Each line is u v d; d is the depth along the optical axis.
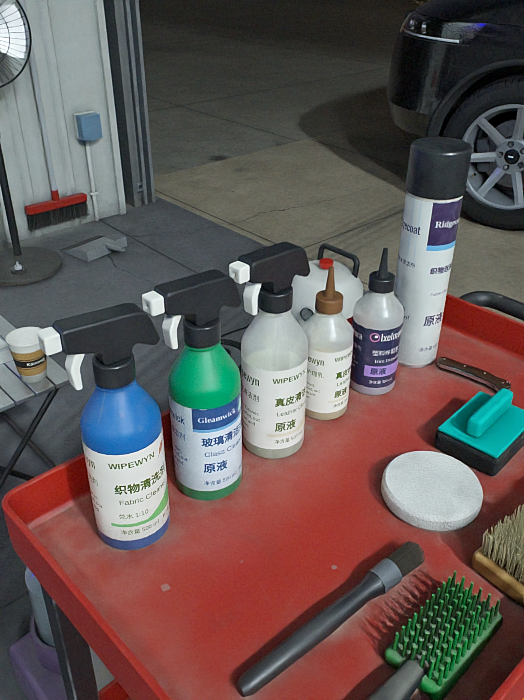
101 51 3.292
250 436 0.742
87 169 3.503
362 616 0.580
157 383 2.358
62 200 3.402
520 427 0.750
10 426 2.153
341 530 0.662
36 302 2.855
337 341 0.813
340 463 0.744
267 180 4.236
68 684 0.760
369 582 0.586
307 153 4.738
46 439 2.100
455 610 0.560
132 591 0.600
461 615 0.556
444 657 0.526
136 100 3.559
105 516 0.619
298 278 2.495
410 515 0.658
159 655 0.549
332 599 0.594
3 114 3.115
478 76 3.317
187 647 0.555
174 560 0.629
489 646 0.558
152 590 0.601
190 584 0.607
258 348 2.557
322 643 0.559
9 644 1.509
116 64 3.451
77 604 0.545
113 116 3.460
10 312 2.780
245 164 4.514
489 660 0.548
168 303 0.571
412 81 3.560
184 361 0.627
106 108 3.441
